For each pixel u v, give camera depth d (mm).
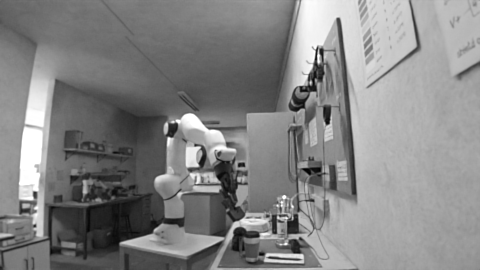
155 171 6457
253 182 2361
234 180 978
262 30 2680
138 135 6647
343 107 978
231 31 2691
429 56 475
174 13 2353
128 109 5940
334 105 1097
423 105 505
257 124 2446
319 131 1389
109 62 3366
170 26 2569
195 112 6347
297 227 1414
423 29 487
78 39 2722
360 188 868
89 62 3333
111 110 5476
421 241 507
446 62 426
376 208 740
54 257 3403
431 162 482
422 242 503
